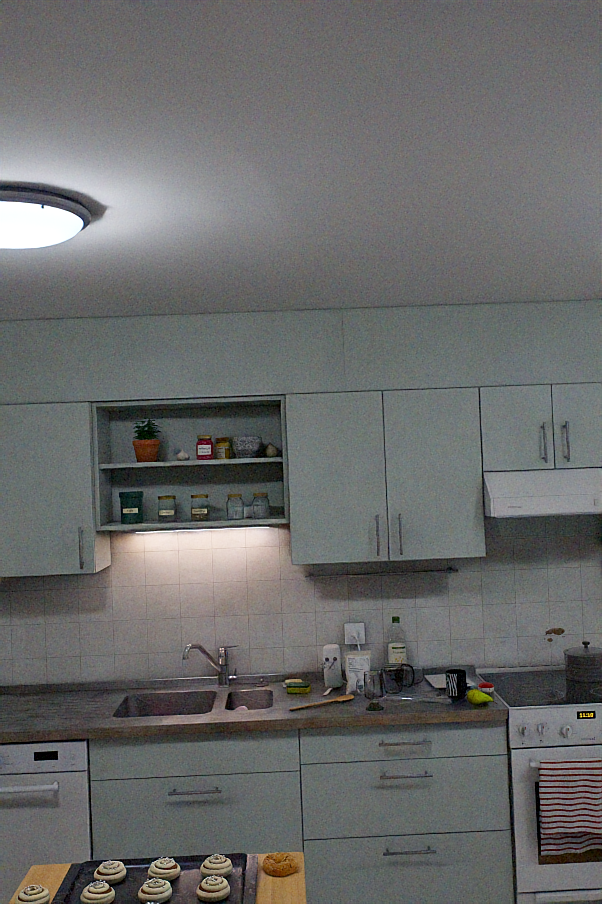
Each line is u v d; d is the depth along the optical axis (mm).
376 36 1389
